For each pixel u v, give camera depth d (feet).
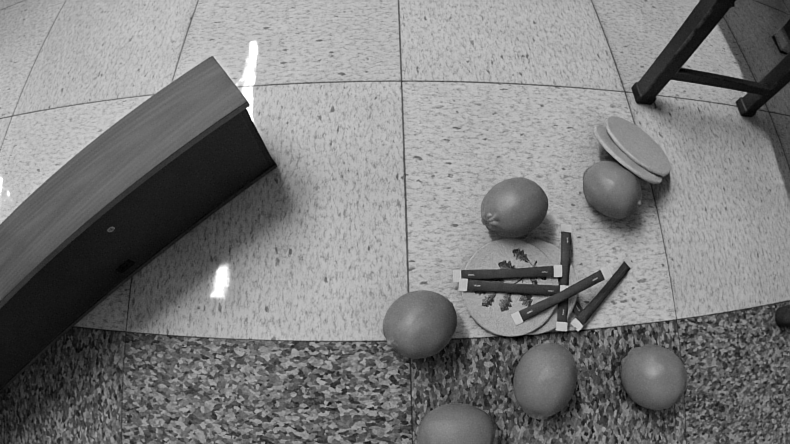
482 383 1.280
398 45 1.726
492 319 1.321
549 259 1.370
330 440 1.209
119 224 1.118
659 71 1.474
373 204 1.478
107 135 1.083
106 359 1.256
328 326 1.332
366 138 1.566
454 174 1.524
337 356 1.301
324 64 1.684
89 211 1.001
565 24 1.815
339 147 1.551
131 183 1.032
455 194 1.498
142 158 1.058
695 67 1.778
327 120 1.590
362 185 1.501
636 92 1.653
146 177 1.053
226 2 1.820
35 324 1.106
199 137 1.094
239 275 1.380
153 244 1.321
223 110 1.112
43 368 1.223
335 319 1.341
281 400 1.246
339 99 1.624
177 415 1.210
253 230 1.435
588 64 1.733
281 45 1.720
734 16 1.971
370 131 1.577
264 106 1.609
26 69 1.706
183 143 1.075
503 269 1.350
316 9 1.798
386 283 1.385
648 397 1.115
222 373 1.267
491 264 1.375
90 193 1.019
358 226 1.449
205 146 1.155
